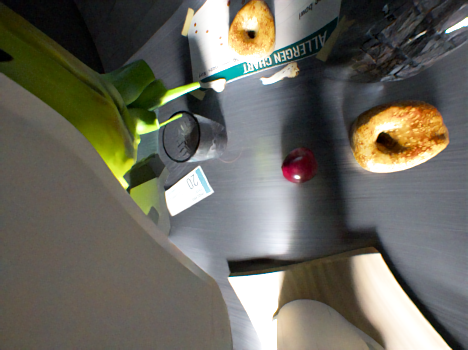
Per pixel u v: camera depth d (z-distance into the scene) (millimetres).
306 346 200
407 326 200
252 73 250
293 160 222
